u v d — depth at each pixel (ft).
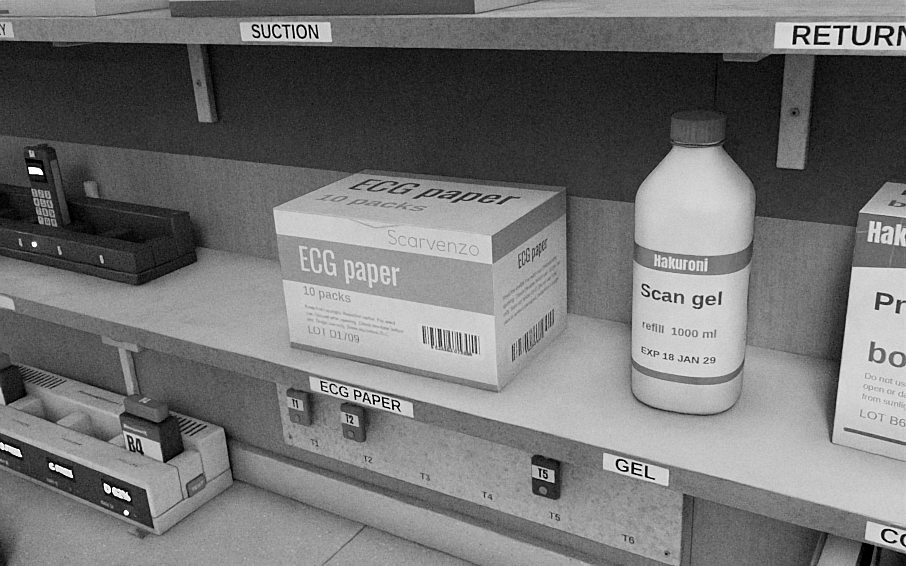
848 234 2.593
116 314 3.391
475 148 3.162
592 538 3.425
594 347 2.904
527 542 3.597
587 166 2.957
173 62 3.812
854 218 2.569
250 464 4.382
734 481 2.163
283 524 4.122
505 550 3.664
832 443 2.302
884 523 1.996
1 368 4.761
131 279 3.666
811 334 2.751
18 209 4.332
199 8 2.655
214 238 4.056
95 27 2.814
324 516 4.163
